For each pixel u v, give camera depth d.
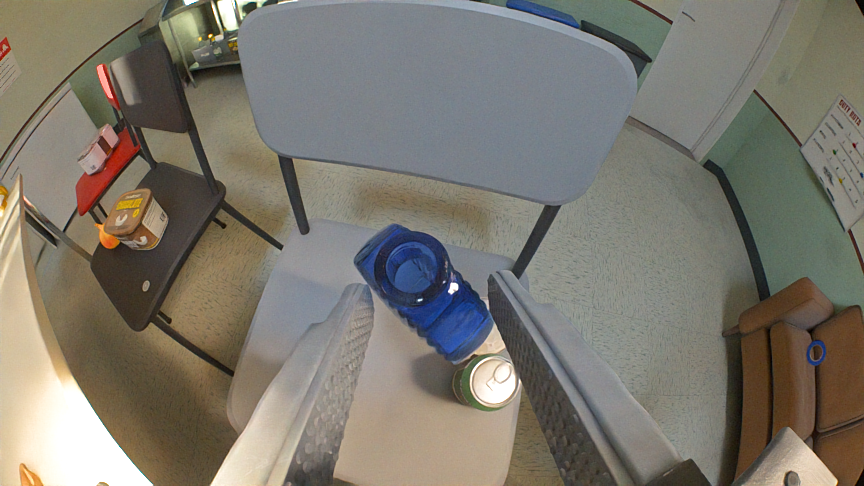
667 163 1.451
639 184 1.273
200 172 1.125
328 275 0.423
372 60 0.218
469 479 0.280
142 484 0.053
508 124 0.245
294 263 0.429
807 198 0.524
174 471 0.450
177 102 0.307
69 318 0.585
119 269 0.376
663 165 1.426
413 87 0.234
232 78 1.703
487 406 0.239
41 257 0.601
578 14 1.153
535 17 0.164
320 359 0.074
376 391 0.340
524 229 1.043
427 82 0.228
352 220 1.016
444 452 0.300
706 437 0.562
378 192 1.092
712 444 0.535
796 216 0.634
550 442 0.058
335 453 0.060
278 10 0.179
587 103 0.206
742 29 0.597
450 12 0.174
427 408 0.332
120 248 0.402
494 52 0.194
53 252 0.729
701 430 0.586
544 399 0.064
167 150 1.231
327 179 1.116
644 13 0.935
